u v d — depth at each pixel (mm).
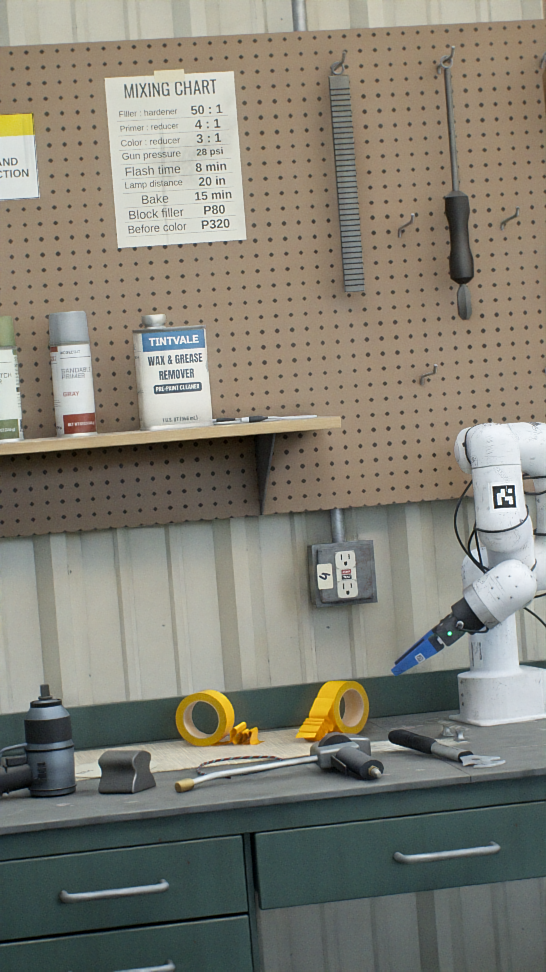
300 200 4146
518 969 4327
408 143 4178
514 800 3575
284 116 4136
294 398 4153
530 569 3977
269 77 4130
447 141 4191
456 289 4201
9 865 3439
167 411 3975
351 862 3532
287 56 4134
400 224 4179
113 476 4099
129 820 3459
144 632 4185
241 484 4140
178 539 4188
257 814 3504
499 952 4315
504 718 4023
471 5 4262
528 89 4215
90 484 4092
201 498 4128
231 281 4127
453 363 4204
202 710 4143
